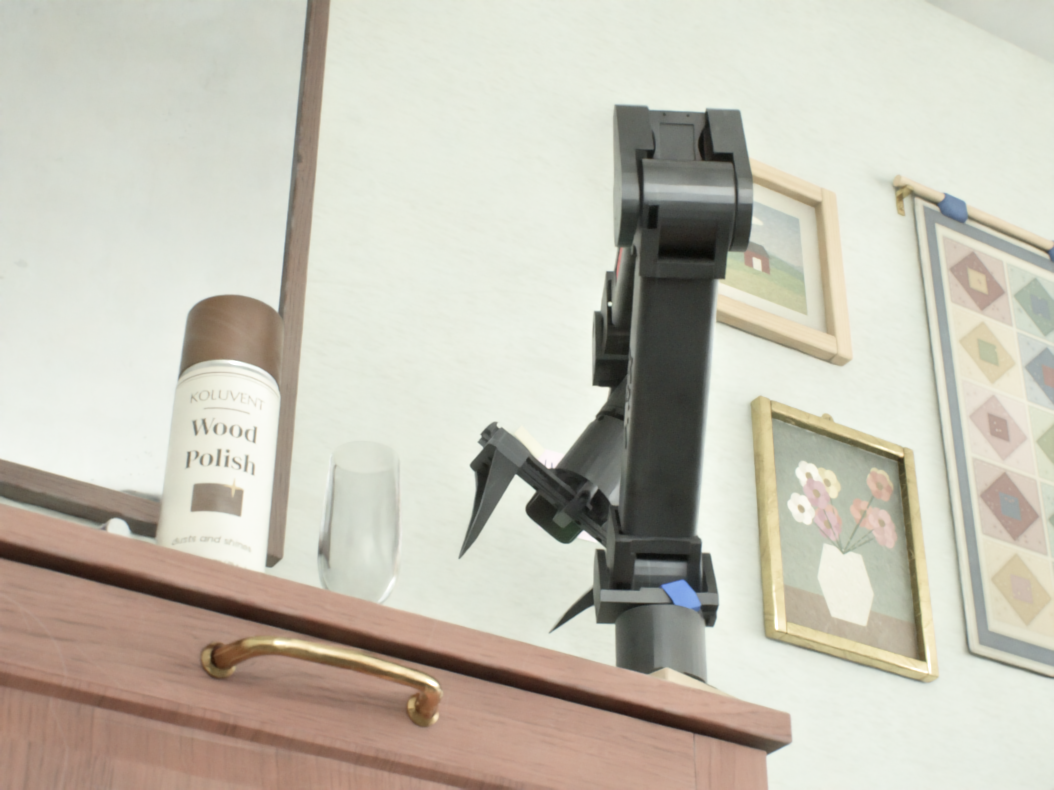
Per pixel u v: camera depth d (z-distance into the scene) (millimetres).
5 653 981
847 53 2478
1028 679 2110
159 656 1027
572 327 1980
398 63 2021
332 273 1839
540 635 1773
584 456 1393
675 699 1190
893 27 2565
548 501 1474
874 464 2125
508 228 1996
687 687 1200
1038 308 2424
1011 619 2121
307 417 1744
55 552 1009
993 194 2510
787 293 2180
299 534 1681
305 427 1738
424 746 1090
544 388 1919
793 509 2022
